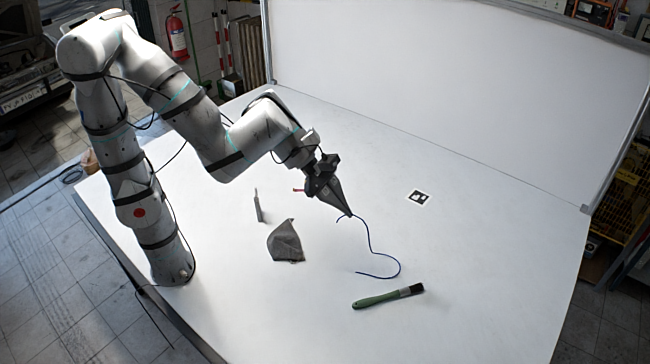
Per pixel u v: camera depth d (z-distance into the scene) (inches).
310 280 44.05
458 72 56.68
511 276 44.10
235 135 30.81
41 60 136.07
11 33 132.37
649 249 69.44
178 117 28.21
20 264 81.87
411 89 64.21
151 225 36.81
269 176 59.37
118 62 26.05
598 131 46.20
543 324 38.44
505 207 54.05
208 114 29.29
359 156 63.78
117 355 66.18
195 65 139.86
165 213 38.16
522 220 51.85
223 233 49.70
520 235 49.54
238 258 46.43
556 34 43.55
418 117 66.45
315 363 35.89
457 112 60.70
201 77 144.90
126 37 25.34
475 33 51.33
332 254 47.21
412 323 39.50
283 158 35.47
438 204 54.56
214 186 57.35
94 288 78.67
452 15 52.06
